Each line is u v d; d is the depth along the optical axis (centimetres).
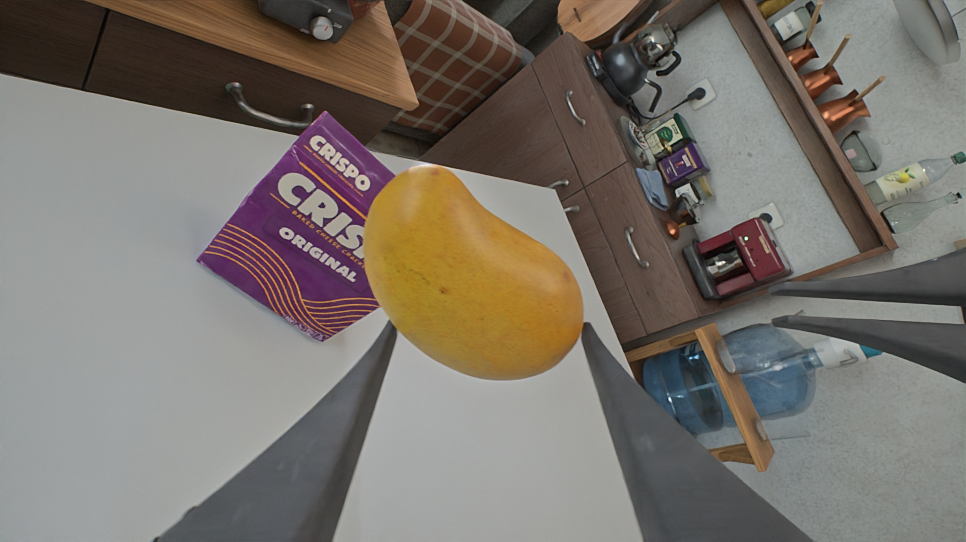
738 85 152.3
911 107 126.2
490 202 95.6
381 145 194.8
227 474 42.7
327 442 13.8
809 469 142.2
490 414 70.5
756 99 149.1
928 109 124.1
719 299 140.7
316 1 58.5
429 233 16.1
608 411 16.5
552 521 70.8
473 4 192.2
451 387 67.0
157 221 47.2
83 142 45.3
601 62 146.6
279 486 12.2
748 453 116.0
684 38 162.5
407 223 16.1
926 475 125.7
